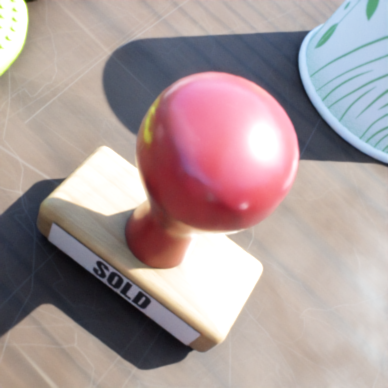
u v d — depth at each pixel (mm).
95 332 136
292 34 231
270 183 93
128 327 140
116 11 199
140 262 130
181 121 91
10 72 168
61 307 137
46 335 132
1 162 151
